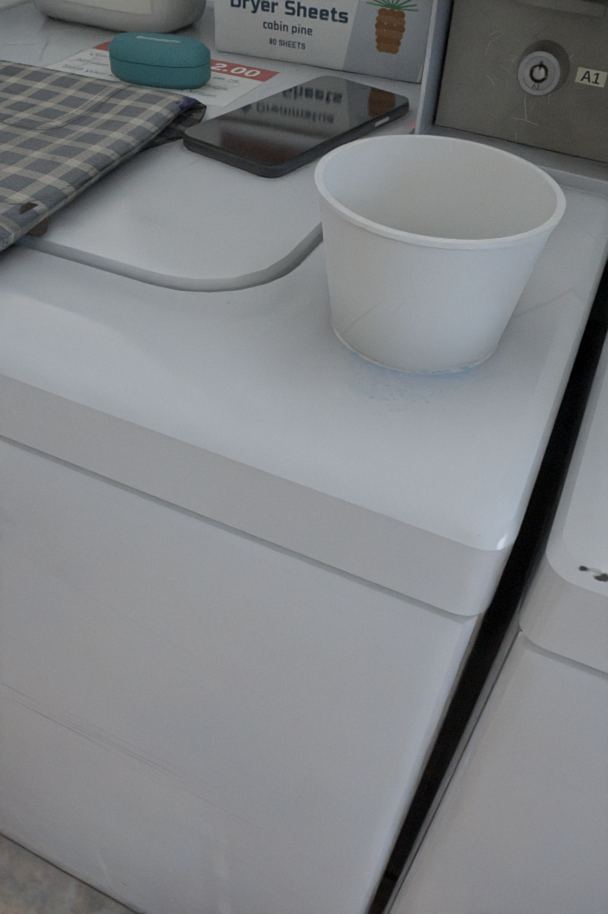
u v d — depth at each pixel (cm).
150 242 35.6
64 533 36.1
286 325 31.3
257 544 30.2
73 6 59.5
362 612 29.7
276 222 37.6
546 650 27.1
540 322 32.5
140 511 32.0
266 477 26.7
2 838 100.3
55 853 88.8
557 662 27.0
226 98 49.9
